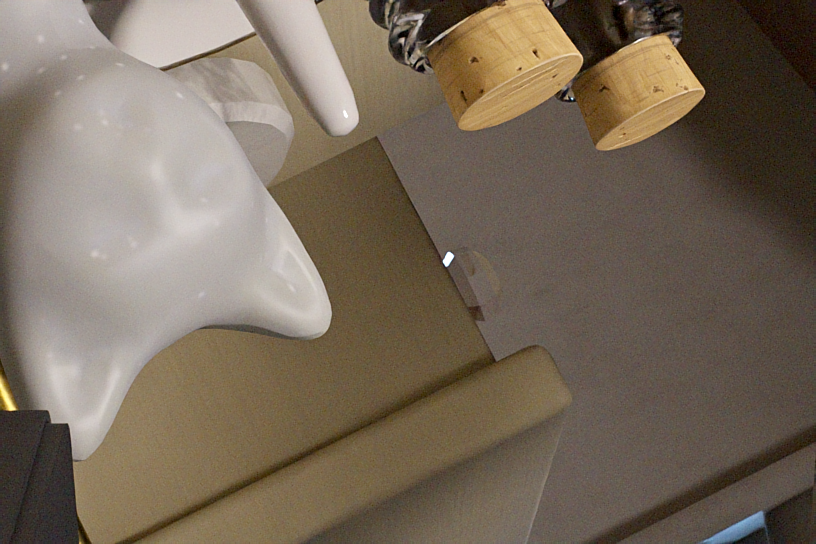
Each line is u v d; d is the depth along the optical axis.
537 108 2.104
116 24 0.434
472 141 2.098
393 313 0.698
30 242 0.249
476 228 2.080
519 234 2.079
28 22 0.259
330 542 0.705
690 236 2.076
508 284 2.069
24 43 0.259
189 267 0.252
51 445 0.230
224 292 0.259
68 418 0.252
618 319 2.060
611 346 2.055
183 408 0.693
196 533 0.673
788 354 2.051
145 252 0.250
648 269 2.070
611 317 2.061
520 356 0.683
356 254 0.702
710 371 2.049
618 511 2.023
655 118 0.292
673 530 1.945
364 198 0.706
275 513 0.674
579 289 2.067
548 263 2.072
